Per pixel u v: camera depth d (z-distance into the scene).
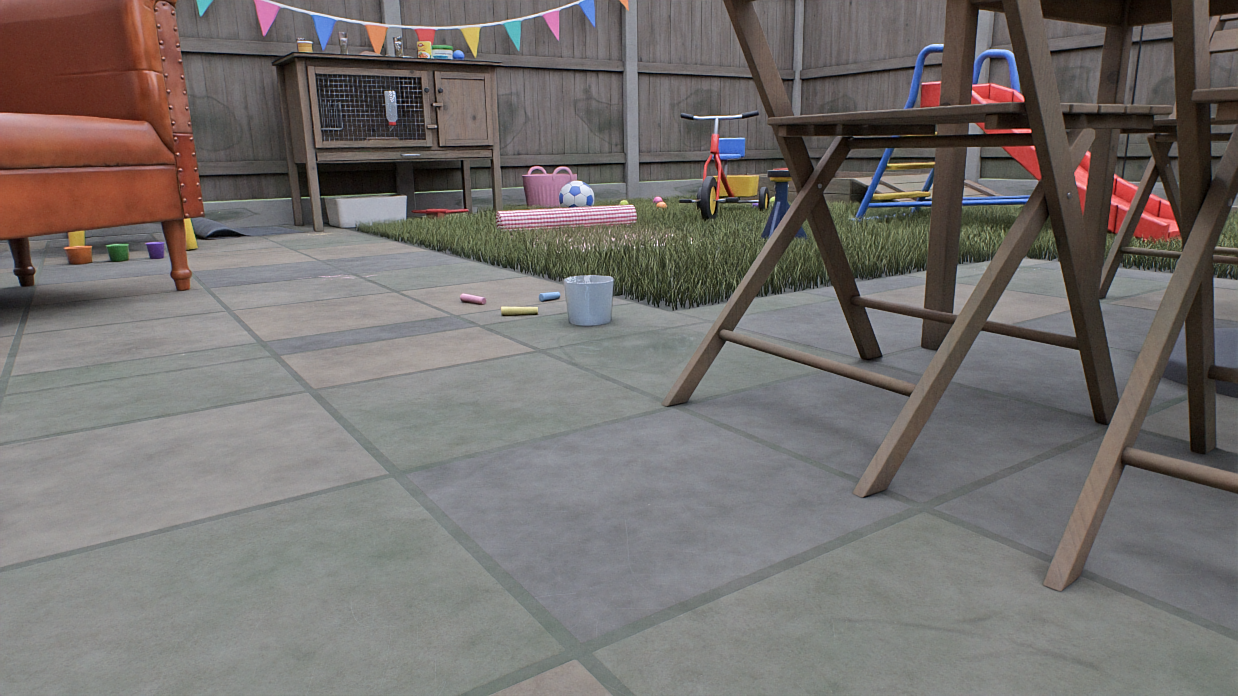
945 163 1.475
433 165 5.100
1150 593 0.708
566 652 0.641
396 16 4.770
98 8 2.170
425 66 4.371
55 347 1.719
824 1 6.394
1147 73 4.575
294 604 0.716
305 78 4.043
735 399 1.276
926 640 0.647
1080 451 1.035
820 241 1.379
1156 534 0.814
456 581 0.750
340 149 4.204
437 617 0.692
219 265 2.971
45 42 2.227
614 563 0.777
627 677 0.609
